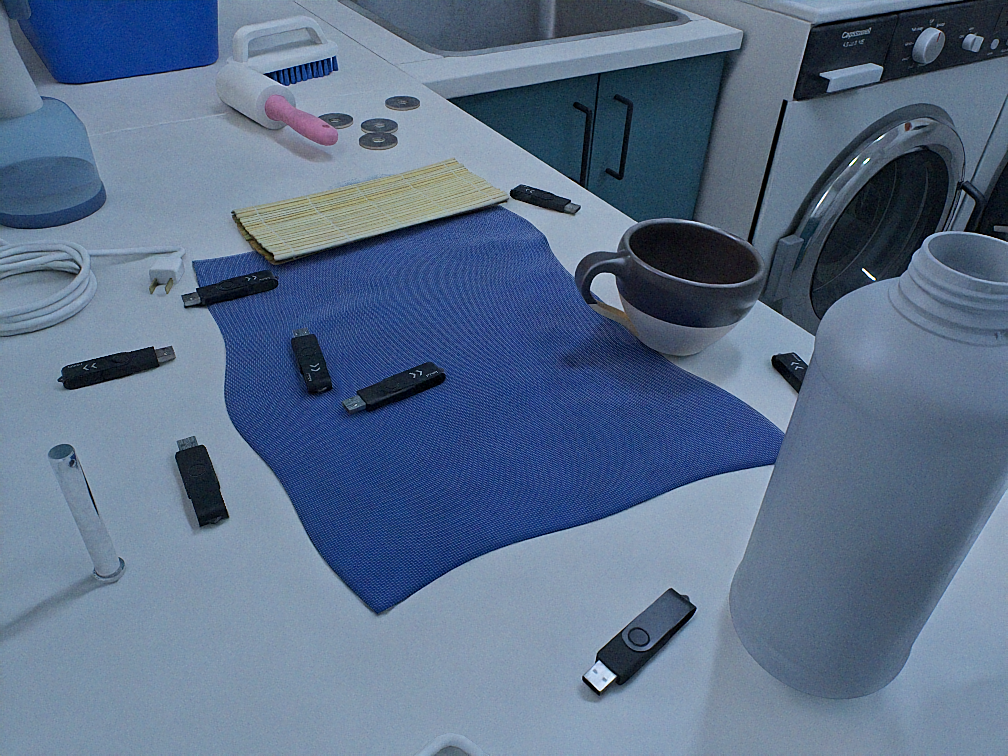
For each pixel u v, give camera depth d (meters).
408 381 0.551
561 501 0.480
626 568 0.444
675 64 1.342
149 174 0.827
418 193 0.789
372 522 0.463
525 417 0.541
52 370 0.566
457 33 1.612
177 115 0.961
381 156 0.883
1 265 0.635
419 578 0.432
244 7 1.365
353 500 0.476
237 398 0.546
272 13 1.341
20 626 0.403
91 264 0.682
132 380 0.560
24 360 0.574
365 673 0.388
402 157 0.883
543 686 0.386
